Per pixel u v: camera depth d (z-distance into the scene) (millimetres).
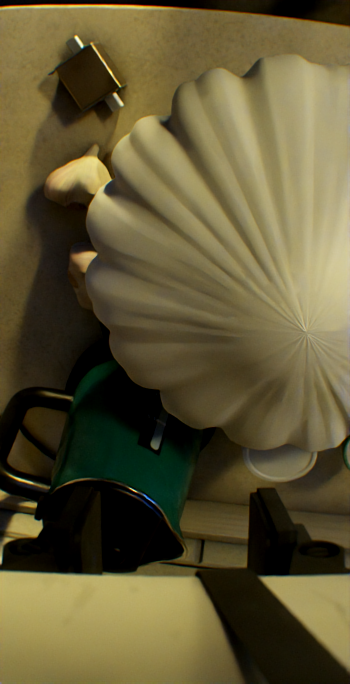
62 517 146
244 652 71
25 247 639
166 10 500
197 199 369
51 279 654
